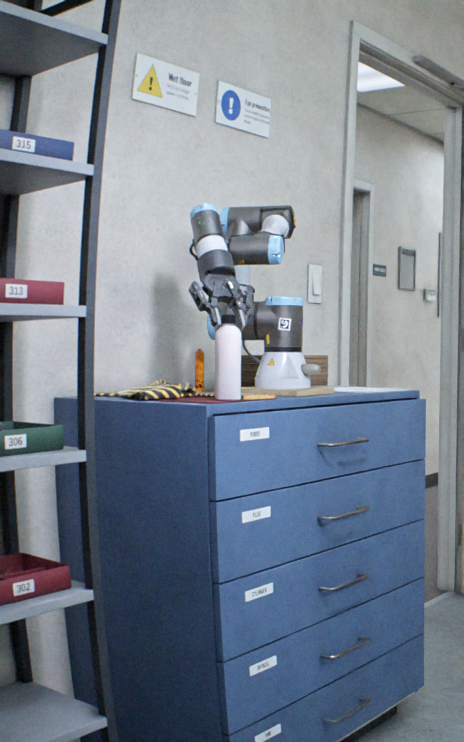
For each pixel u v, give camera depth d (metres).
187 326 2.217
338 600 2.024
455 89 3.498
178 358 2.193
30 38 1.408
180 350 2.199
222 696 1.661
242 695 1.704
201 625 1.667
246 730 1.713
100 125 1.515
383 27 2.984
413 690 2.372
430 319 6.747
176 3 2.046
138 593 1.737
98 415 1.756
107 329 1.962
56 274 1.804
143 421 1.699
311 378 2.380
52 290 1.498
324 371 2.434
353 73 2.811
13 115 1.626
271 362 2.019
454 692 2.649
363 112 5.731
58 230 1.797
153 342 2.107
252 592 1.733
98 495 1.770
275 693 1.806
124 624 1.764
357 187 5.709
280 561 1.819
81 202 1.851
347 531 2.051
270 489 1.782
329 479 1.979
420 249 6.552
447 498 3.826
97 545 1.578
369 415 2.120
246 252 1.883
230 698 1.669
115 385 1.996
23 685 1.686
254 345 2.475
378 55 3.012
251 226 2.067
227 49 2.254
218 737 1.673
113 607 1.775
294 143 2.578
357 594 2.099
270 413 1.773
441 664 2.903
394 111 5.854
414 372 6.559
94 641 1.578
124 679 1.779
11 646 1.702
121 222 1.974
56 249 1.797
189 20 2.100
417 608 2.377
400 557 2.283
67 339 1.849
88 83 1.820
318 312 2.753
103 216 1.919
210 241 1.782
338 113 2.777
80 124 1.817
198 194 2.216
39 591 1.485
